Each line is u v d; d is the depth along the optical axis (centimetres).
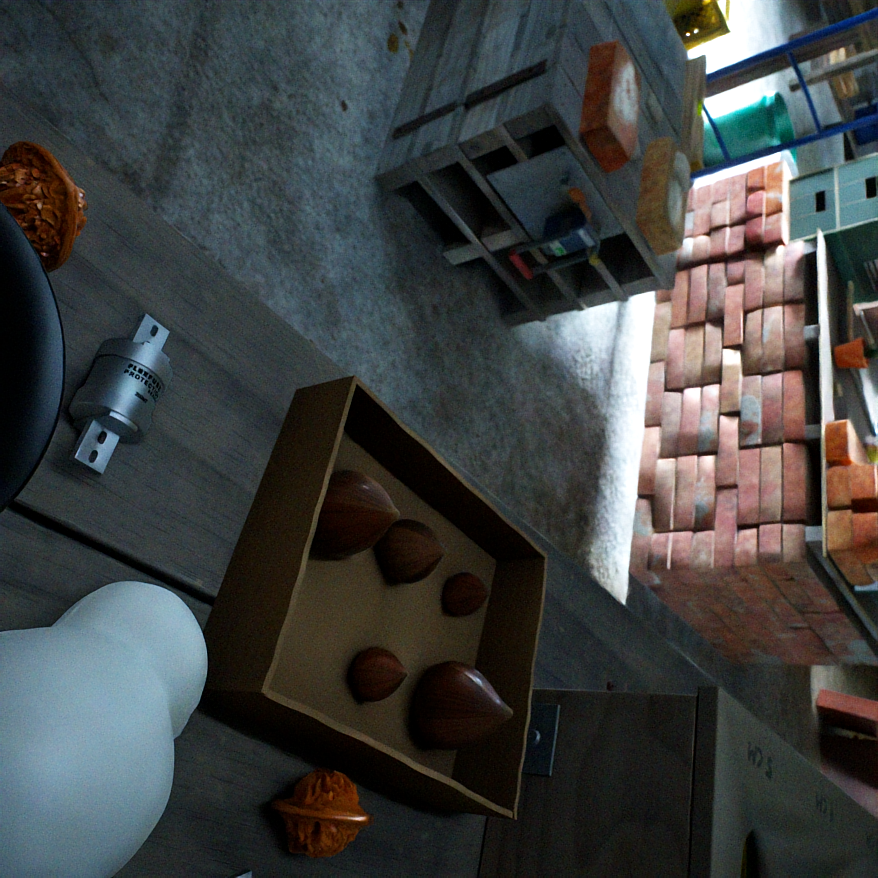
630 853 44.2
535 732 50.2
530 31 175.8
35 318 23.7
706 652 297.5
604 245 194.8
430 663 47.2
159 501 35.3
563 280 200.5
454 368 198.6
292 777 38.9
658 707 47.2
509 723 47.0
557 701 51.0
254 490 39.4
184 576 35.7
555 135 182.4
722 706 45.8
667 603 274.4
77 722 23.7
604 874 44.4
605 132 163.0
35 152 29.7
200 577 36.4
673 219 182.5
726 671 310.3
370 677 41.0
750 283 284.6
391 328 181.8
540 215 183.2
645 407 284.7
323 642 41.0
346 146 178.5
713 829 42.5
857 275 295.1
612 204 176.5
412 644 46.2
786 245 284.2
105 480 33.5
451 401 195.7
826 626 264.1
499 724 43.7
